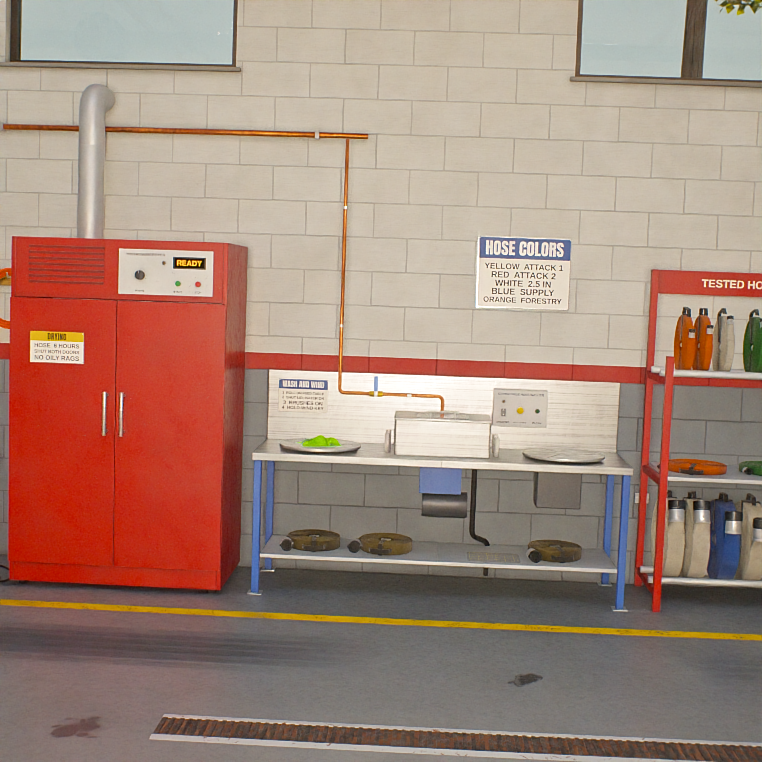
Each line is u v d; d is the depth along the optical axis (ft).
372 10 21.909
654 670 17.445
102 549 20.724
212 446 20.477
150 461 20.549
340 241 22.306
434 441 21.003
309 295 22.421
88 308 20.365
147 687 15.966
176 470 20.542
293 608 20.122
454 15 21.850
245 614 19.635
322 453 20.946
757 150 21.815
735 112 21.773
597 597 21.539
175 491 20.575
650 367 22.087
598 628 19.529
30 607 19.573
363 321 22.418
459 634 18.949
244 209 22.335
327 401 22.536
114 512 20.657
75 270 20.388
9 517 20.750
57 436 20.585
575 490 21.196
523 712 15.530
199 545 20.639
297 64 22.057
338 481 22.705
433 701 15.833
